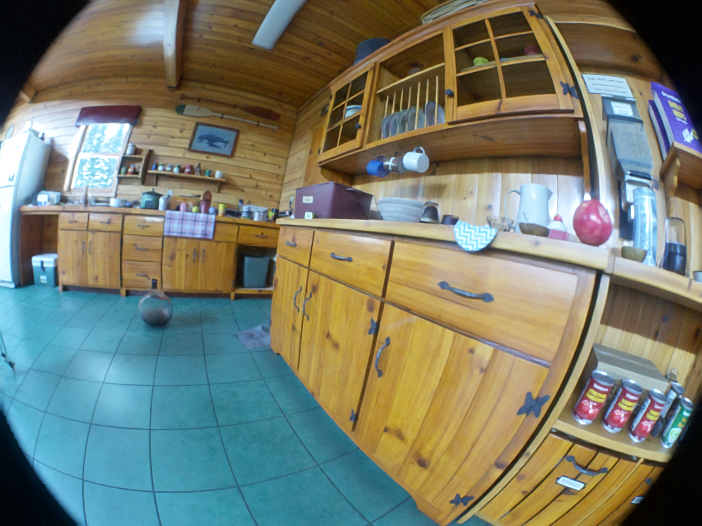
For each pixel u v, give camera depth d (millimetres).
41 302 683
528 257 363
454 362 461
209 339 1410
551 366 298
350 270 790
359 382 718
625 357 291
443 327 495
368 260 719
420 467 474
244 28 1121
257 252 2970
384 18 1042
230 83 2056
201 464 493
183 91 1823
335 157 1300
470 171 921
